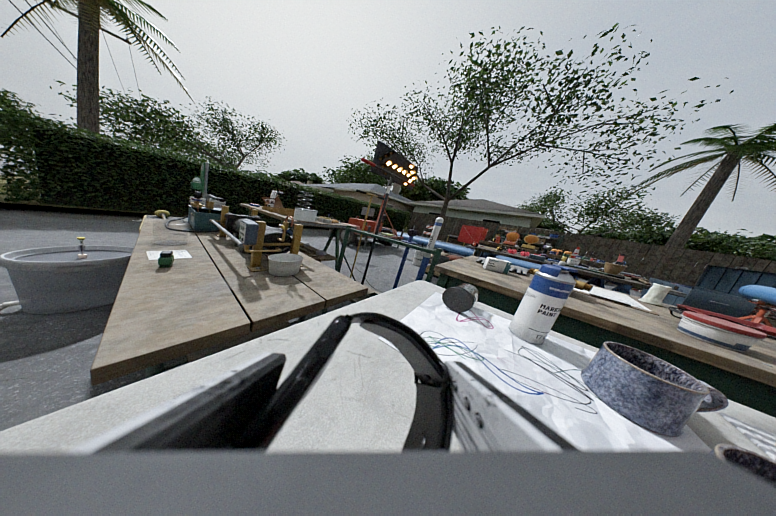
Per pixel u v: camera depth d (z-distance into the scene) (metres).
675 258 4.739
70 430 0.135
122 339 0.327
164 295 0.471
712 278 3.472
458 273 0.680
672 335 0.425
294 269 0.737
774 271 3.976
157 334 0.351
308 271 0.817
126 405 0.155
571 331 0.522
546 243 5.901
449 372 0.066
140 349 0.315
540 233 6.420
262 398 0.054
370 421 0.176
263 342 0.248
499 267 0.814
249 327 0.431
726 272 3.285
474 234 3.275
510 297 0.613
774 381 0.331
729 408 0.281
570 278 0.338
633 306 0.624
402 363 0.255
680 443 0.209
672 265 4.766
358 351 0.262
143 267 0.594
